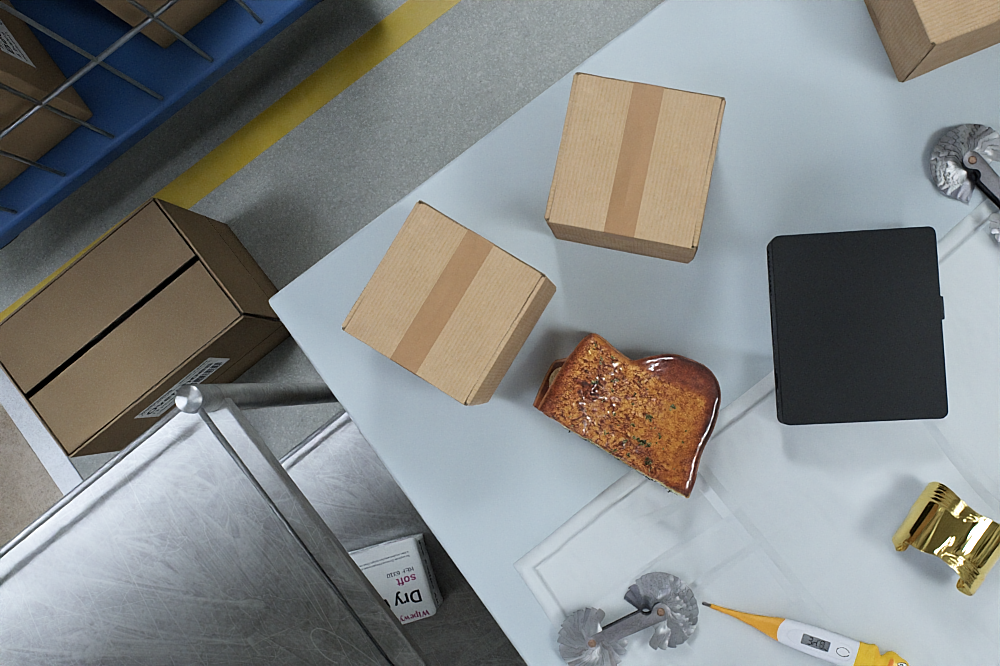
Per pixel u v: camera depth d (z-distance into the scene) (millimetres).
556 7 1802
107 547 953
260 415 1827
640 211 813
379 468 1539
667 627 886
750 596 894
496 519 919
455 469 924
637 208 813
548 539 913
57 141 1676
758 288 904
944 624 878
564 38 1799
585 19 1797
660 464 859
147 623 946
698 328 908
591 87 820
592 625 892
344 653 928
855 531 888
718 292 907
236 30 1663
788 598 891
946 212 891
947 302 887
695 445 856
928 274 853
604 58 925
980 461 880
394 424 931
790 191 905
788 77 908
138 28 1465
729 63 914
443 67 1818
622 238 824
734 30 914
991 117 890
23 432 1866
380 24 1831
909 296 854
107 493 955
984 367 883
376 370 934
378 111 1826
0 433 1872
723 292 907
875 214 897
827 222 901
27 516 1862
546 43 1802
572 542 911
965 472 881
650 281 914
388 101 1825
